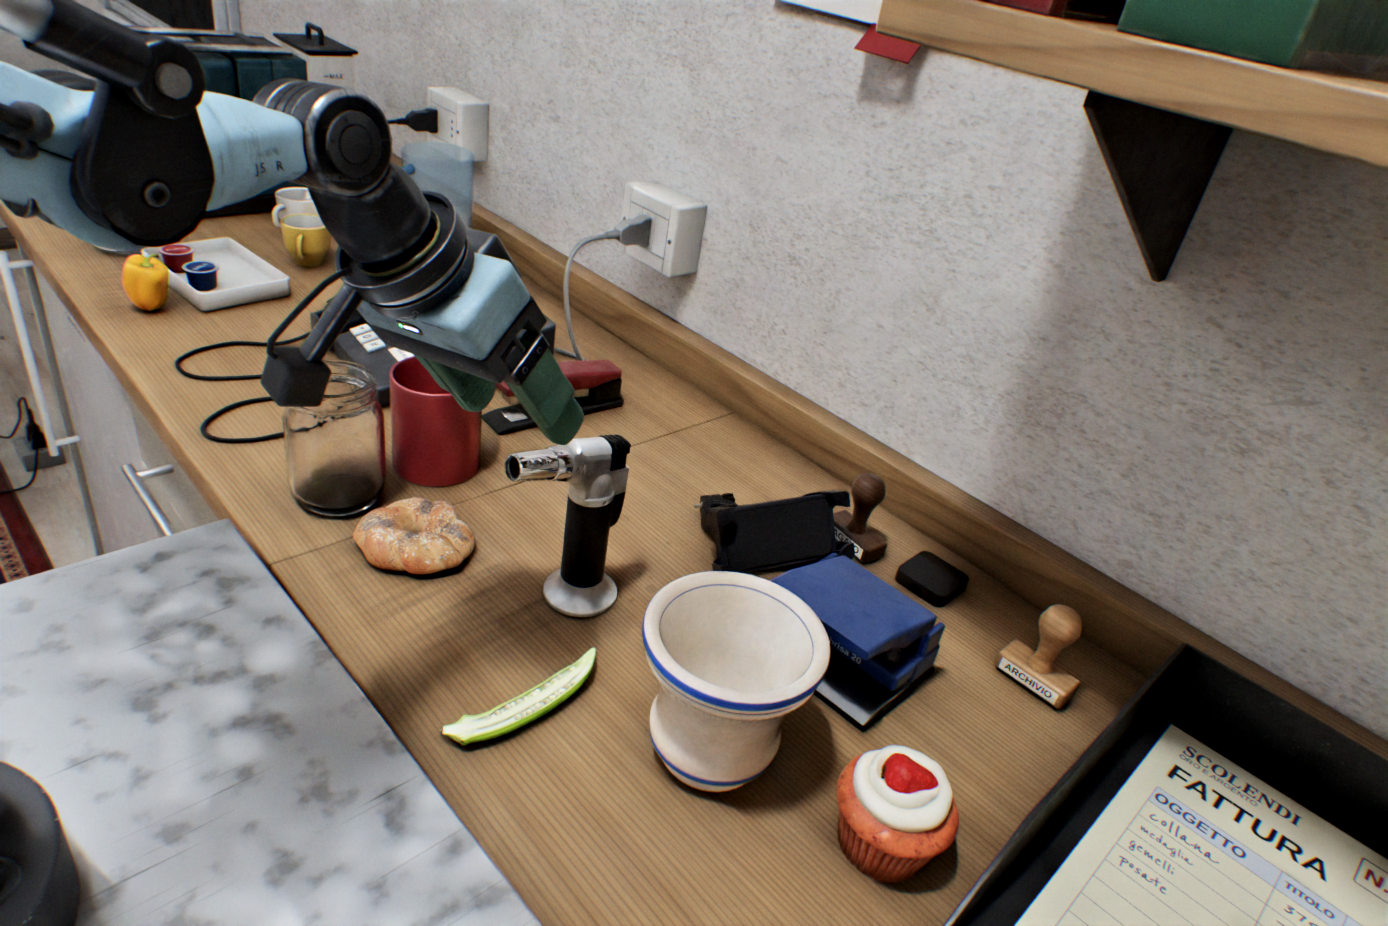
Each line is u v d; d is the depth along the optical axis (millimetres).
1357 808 651
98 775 503
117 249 347
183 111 315
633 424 990
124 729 530
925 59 791
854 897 550
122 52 289
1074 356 764
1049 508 819
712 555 814
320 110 392
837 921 535
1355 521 646
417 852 493
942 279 837
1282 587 693
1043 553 807
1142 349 722
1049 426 798
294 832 492
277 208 1245
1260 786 664
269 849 482
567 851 547
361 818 505
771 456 977
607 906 521
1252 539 700
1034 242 763
